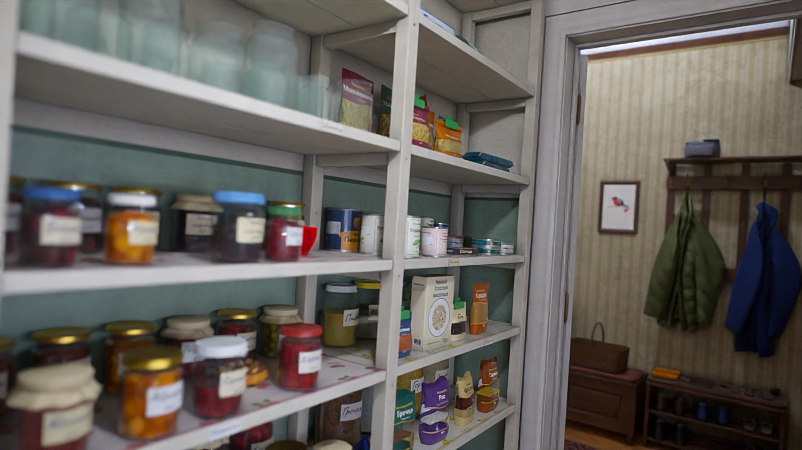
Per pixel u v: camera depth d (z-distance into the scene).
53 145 0.906
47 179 0.901
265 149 1.284
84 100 0.840
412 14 1.205
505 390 1.944
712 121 3.528
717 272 3.369
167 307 1.094
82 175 0.947
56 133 0.909
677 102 3.658
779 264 3.177
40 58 0.610
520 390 1.865
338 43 1.337
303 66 1.373
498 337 1.698
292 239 0.967
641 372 3.577
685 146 3.461
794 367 3.220
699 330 3.528
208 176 1.158
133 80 0.696
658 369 3.527
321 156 1.358
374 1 1.136
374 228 1.355
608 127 3.929
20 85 0.760
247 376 1.029
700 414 3.244
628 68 3.860
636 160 3.803
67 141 0.924
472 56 1.460
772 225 3.236
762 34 3.371
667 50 3.708
